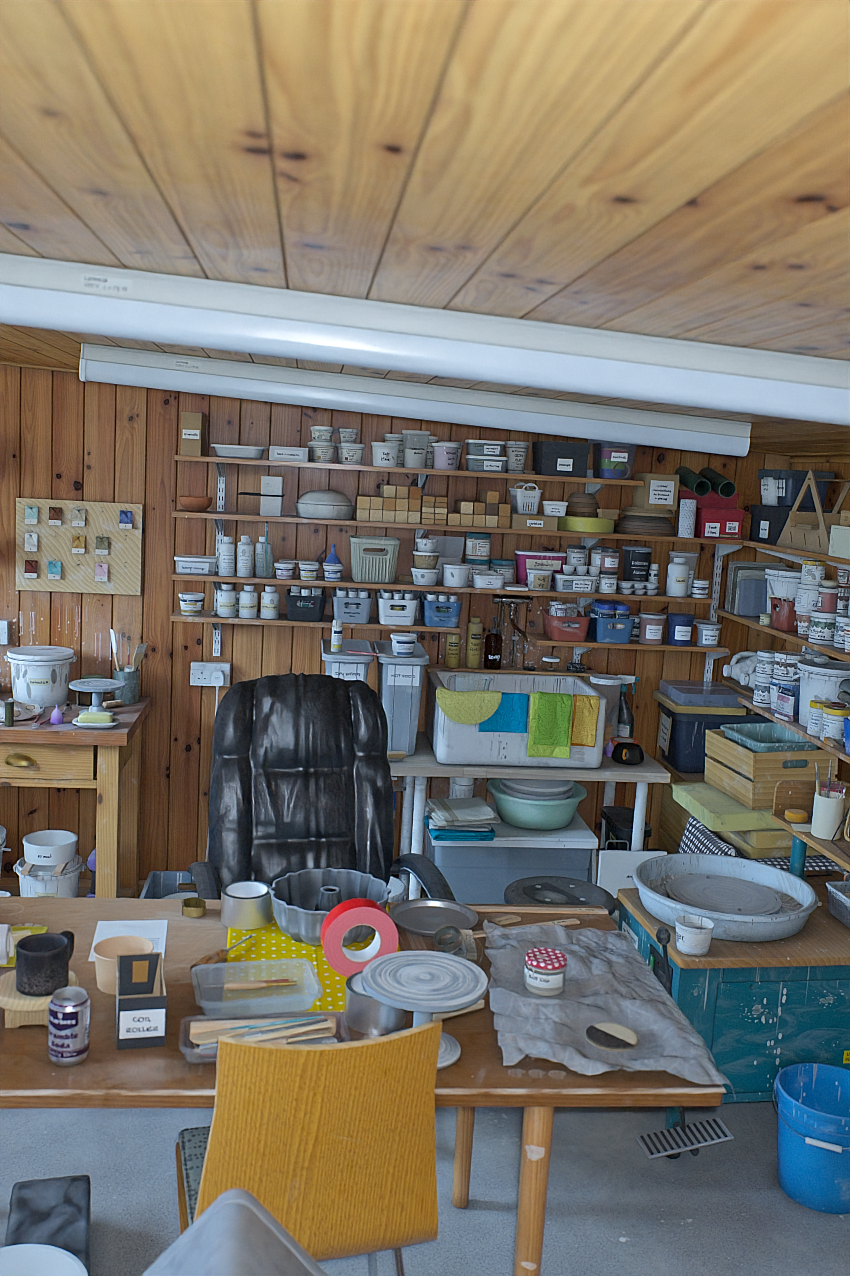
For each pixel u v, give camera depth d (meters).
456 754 3.981
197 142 0.914
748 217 0.958
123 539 4.280
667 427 3.124
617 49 0.630
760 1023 3.012
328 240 1.254
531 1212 1.976
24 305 1.603
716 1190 2.911
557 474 4.199
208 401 4.250
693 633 4.488
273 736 3.314
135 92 0.802
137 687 4.257
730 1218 2.803
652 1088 1.946
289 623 4.170
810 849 3.771
